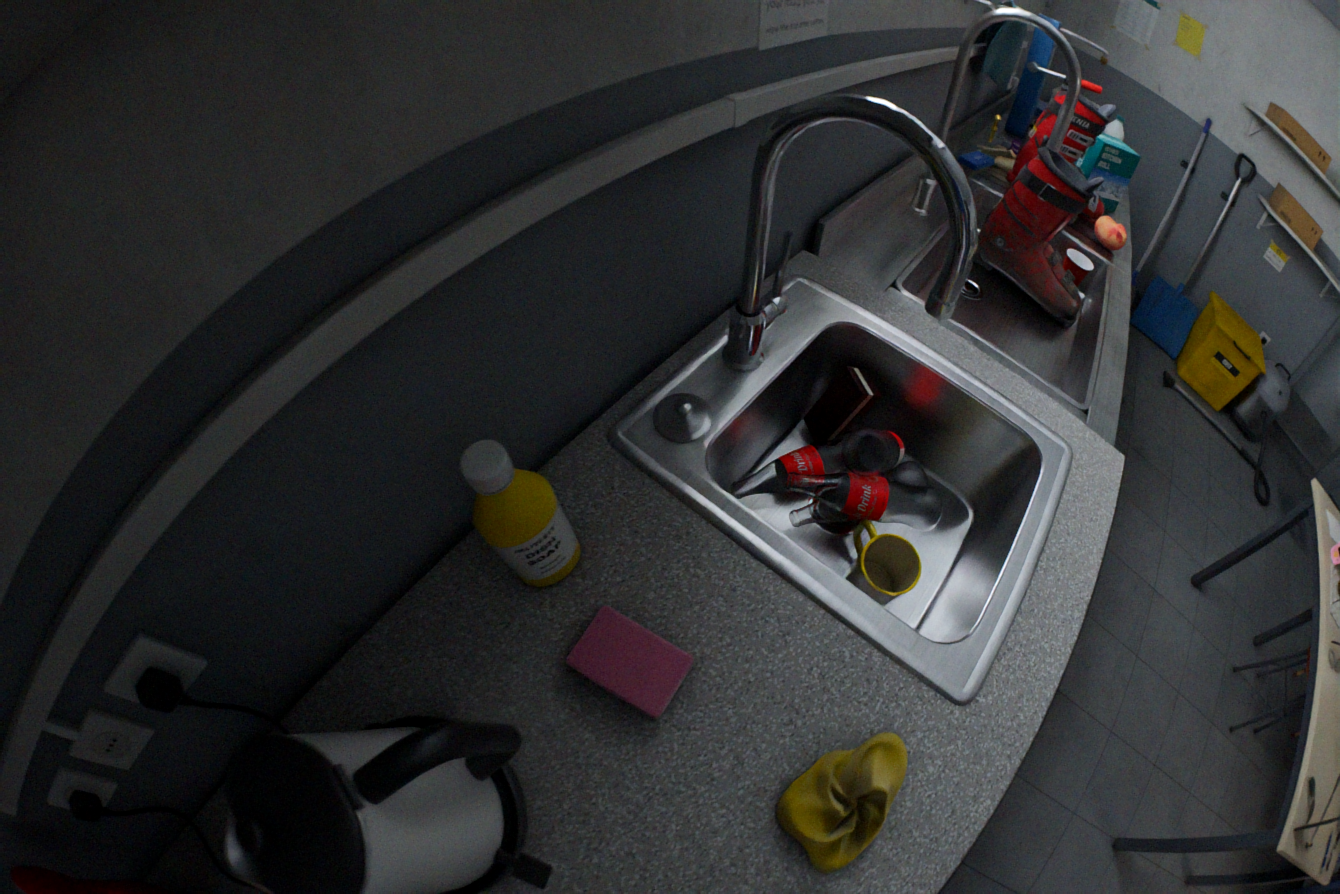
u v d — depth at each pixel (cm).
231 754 34.4
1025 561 47.2
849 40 50.2
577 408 56.8
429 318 33.9
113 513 17.7
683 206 49.3
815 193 70.7
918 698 40.7
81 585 15.2
